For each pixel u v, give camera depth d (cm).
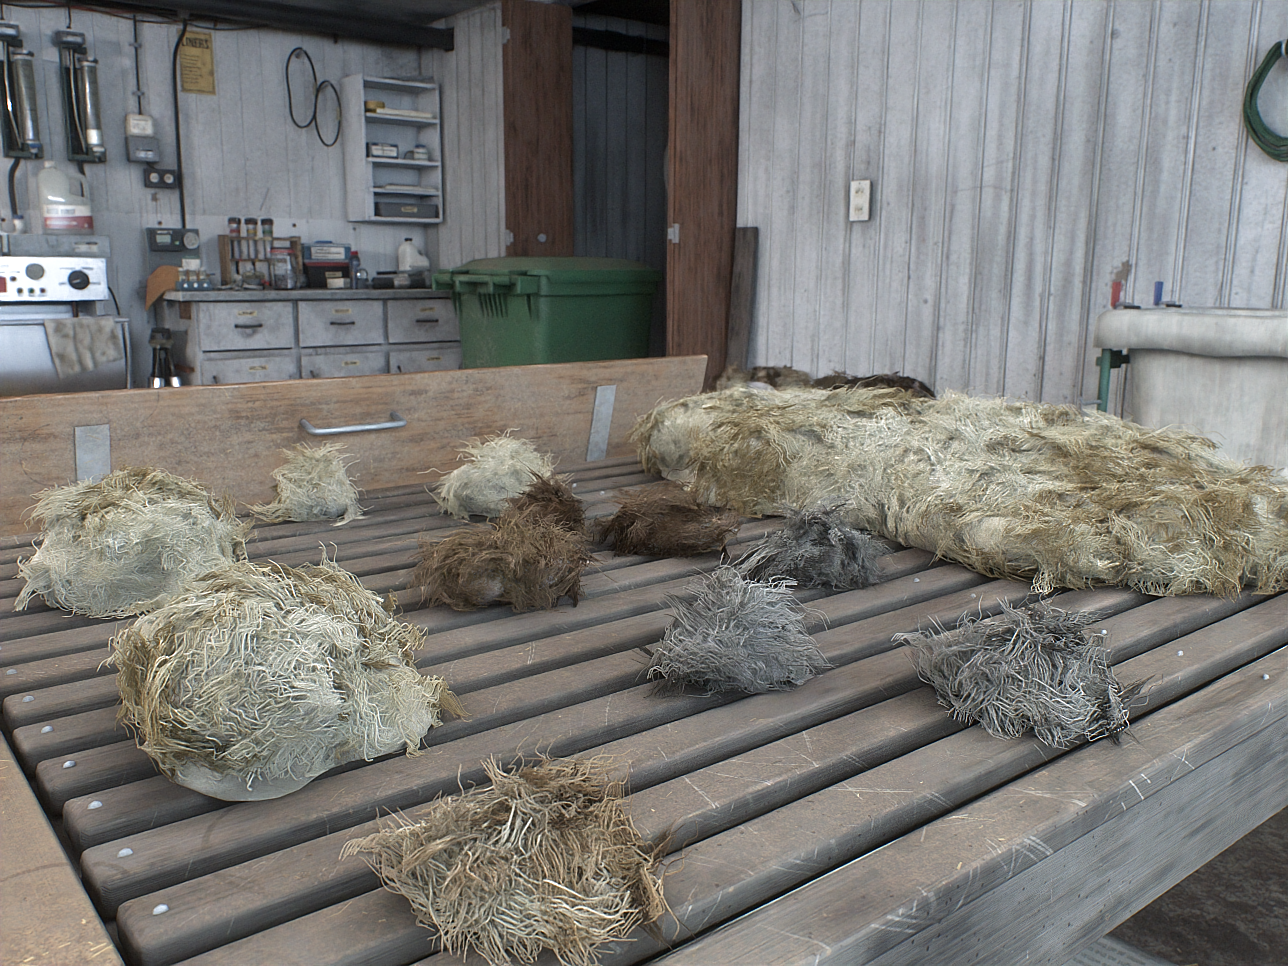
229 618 55.4
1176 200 272.4
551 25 458.3
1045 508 97.2
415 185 542.6
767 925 45.0
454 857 44.0
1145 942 179.7
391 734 60.3
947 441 112.4
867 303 352.0
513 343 410.8
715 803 55.3
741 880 48.5
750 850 50.8
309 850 50.5
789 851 50.8
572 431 187.4
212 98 499.2
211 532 87.3
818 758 60.3
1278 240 255.3
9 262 428.3
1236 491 96.0
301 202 532.0
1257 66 254.5
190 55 490.1
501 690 69.6
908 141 332.4
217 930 45.3
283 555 101.0
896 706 67.5
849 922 45.3
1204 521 90.9
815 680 71.6
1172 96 270.2
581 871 43.6
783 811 54.4
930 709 67.1
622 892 44.8
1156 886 65.2
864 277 351.7
